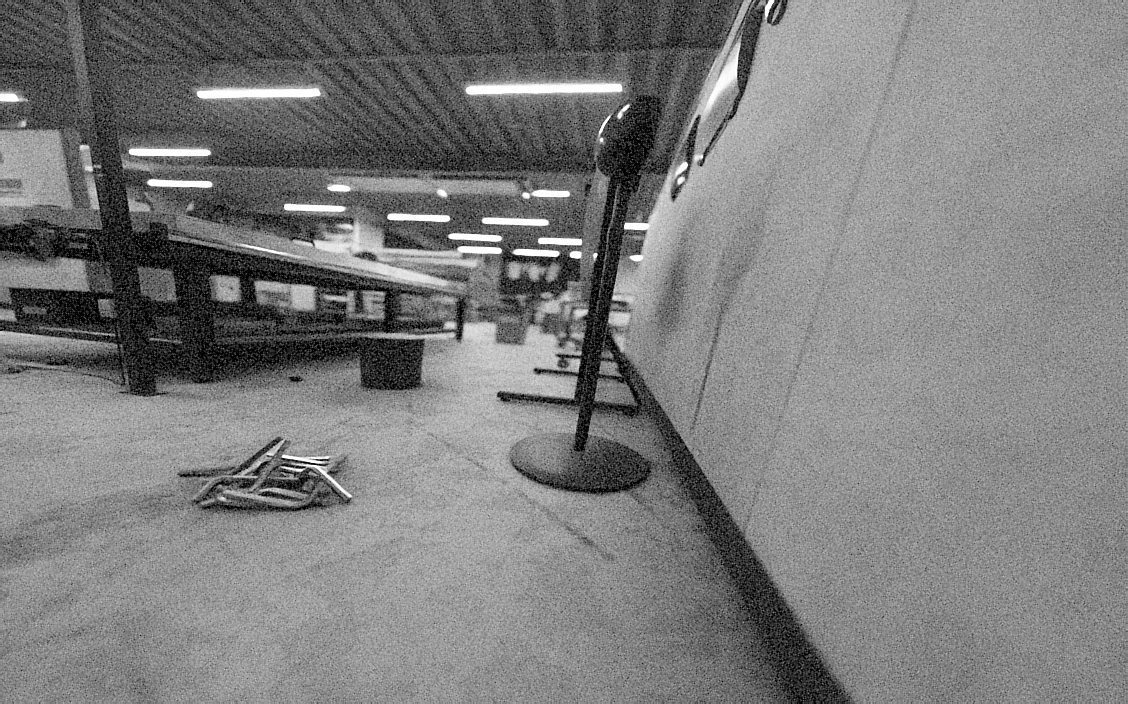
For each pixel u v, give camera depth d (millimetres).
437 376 2105
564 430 1284
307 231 12208
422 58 3392
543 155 5286
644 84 3557
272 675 381
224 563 532
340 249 9212
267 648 410
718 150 1236
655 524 726
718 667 429
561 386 2095
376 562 559
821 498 414
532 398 1608
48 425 978
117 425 1015
